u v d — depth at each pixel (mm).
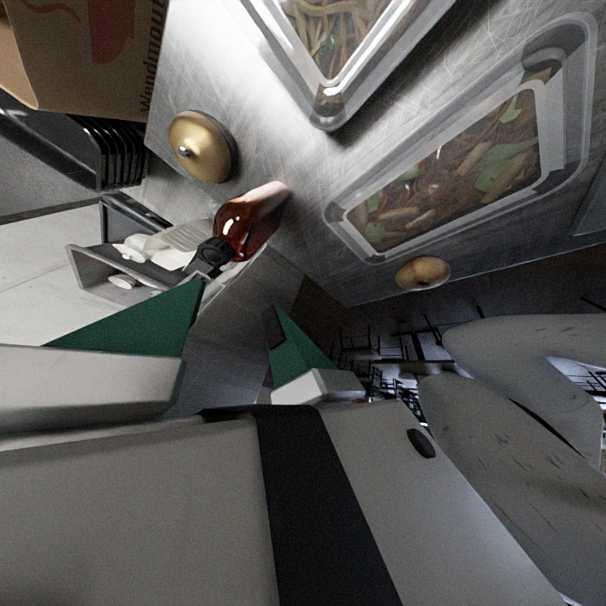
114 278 962
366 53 130
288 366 66
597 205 210
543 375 199
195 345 195
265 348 260
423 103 176
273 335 80
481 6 132
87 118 297
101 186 369
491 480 100
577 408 191
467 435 130
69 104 230
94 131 298
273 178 259
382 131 197
